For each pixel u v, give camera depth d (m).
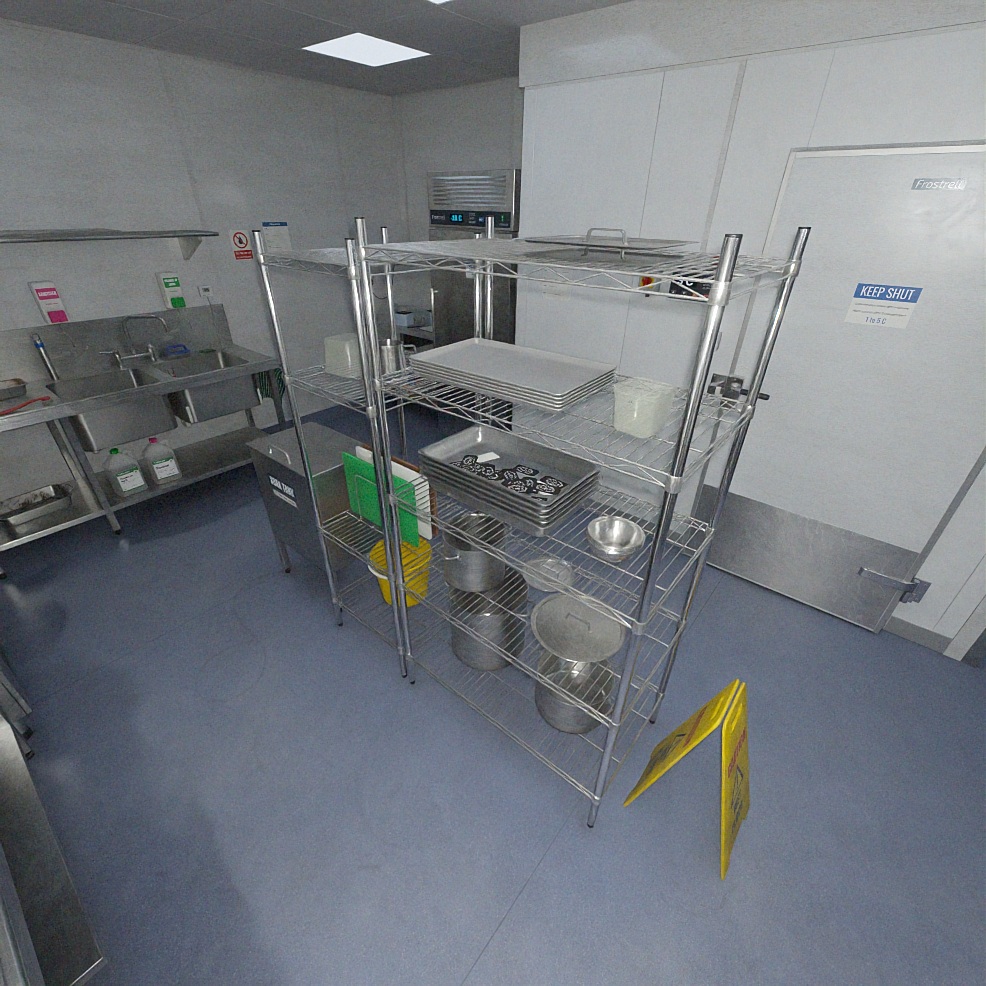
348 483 2.142
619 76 2.269
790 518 2.496
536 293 3.003
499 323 3.299
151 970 1.354
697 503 2.794
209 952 1.388
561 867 1.579
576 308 2.873
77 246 2.947
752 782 1.822
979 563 2.138
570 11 2.241
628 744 1.943
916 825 1.703
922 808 1.752
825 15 1.772
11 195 2.672
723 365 2.481
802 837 1.665
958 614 2.264
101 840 1.626
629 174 2.404
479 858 1.597
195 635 2.394
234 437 3.910
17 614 2.496
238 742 1.926
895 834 1.677
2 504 2.916
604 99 2.343
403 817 1.700
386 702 2.090
